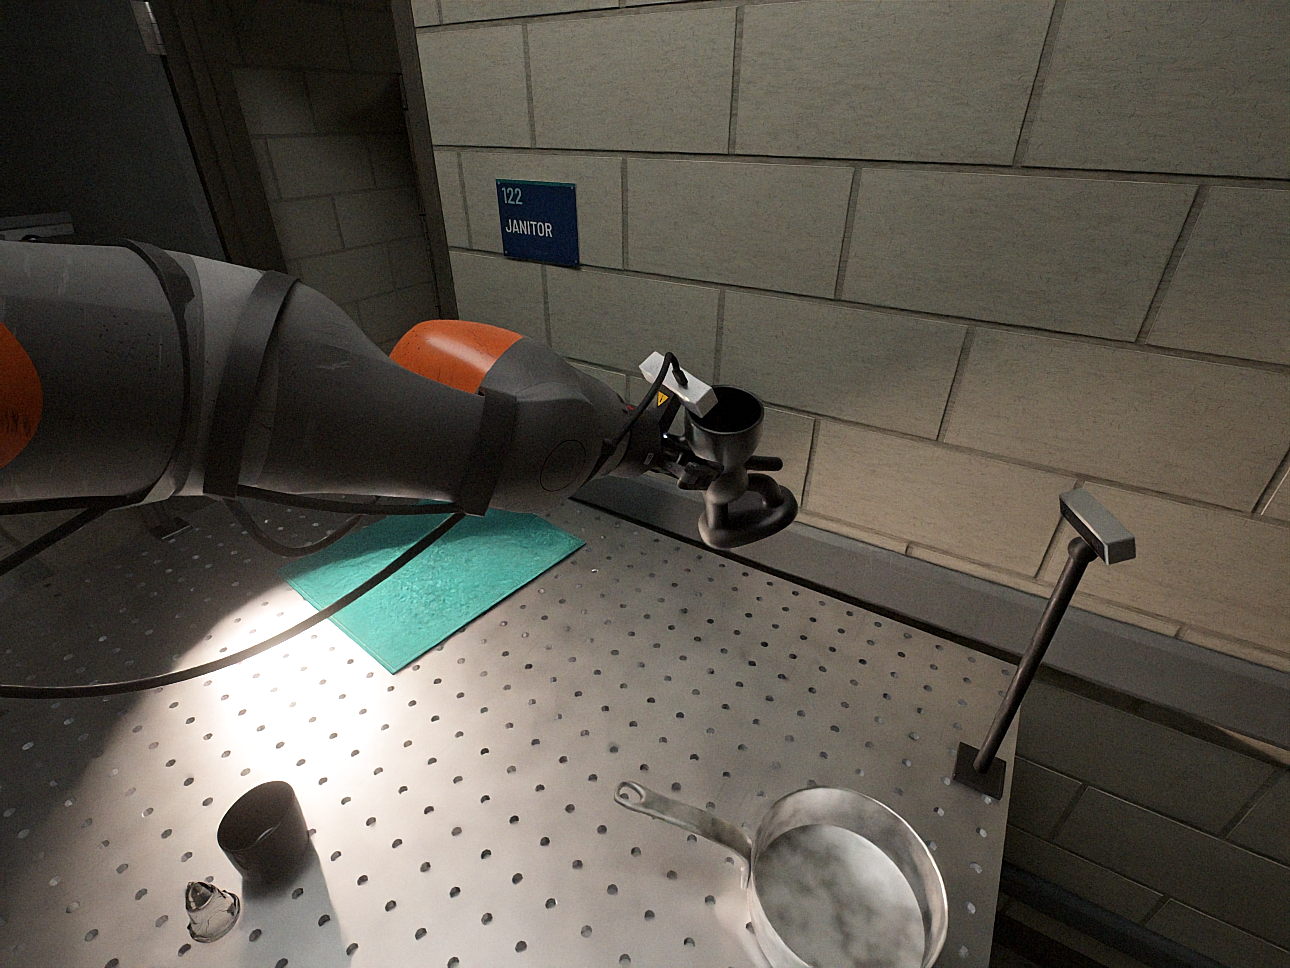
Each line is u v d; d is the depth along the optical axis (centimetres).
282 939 65.3
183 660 99.0
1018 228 81.3
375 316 261.3
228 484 31.6
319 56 213.6
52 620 106.6
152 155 168.4
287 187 216.5
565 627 106.1
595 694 93.6
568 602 111.3
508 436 39.2
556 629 105.5
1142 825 110.5
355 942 65.2
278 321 32.4
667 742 86.5
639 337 121.0
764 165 94.6
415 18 115.3
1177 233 73.2
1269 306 71.7
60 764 82.8
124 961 63.3
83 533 281.8
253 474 33.6
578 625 106.3
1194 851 107.4
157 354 28.0
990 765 82.0
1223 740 96.4
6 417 23.8
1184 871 110.1
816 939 65.1
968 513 102.1
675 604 110.9
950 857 72.9
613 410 53.4
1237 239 70.7
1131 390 82.7
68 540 277.1
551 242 121.3
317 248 231.7
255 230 189.3
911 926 66.1
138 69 156.7
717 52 90.9
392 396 35.7
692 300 111.4
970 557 105.3
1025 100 75.2
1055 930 132.8
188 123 167.1
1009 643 105.5
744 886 68.3
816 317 100.9
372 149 239.8
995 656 111.1
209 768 82.6
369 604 110.0
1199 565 87.5
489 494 40.4
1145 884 116.0
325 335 34.0
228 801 78.6
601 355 128.0
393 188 252.5
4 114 175.6
